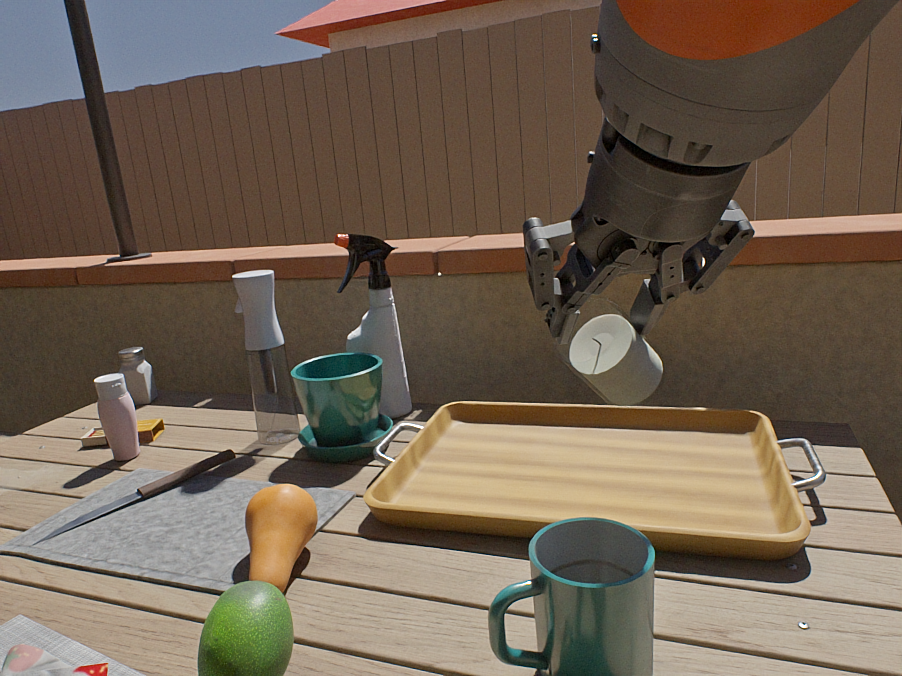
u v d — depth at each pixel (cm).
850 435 77.5
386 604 54.6
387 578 58.1
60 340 140.9
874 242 81.2
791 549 54.2
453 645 49.1
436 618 52.3
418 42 354.8
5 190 497.7
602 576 47.5
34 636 54.4
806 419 90.9
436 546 62.8
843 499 64.0
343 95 378.7
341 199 397.5
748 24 22.2
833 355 87.4
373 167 384.2
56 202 482.2
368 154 383.1
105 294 132.4
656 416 83.3
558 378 102.3
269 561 56.3
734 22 22.3
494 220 366.7
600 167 33.1
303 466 82.8
